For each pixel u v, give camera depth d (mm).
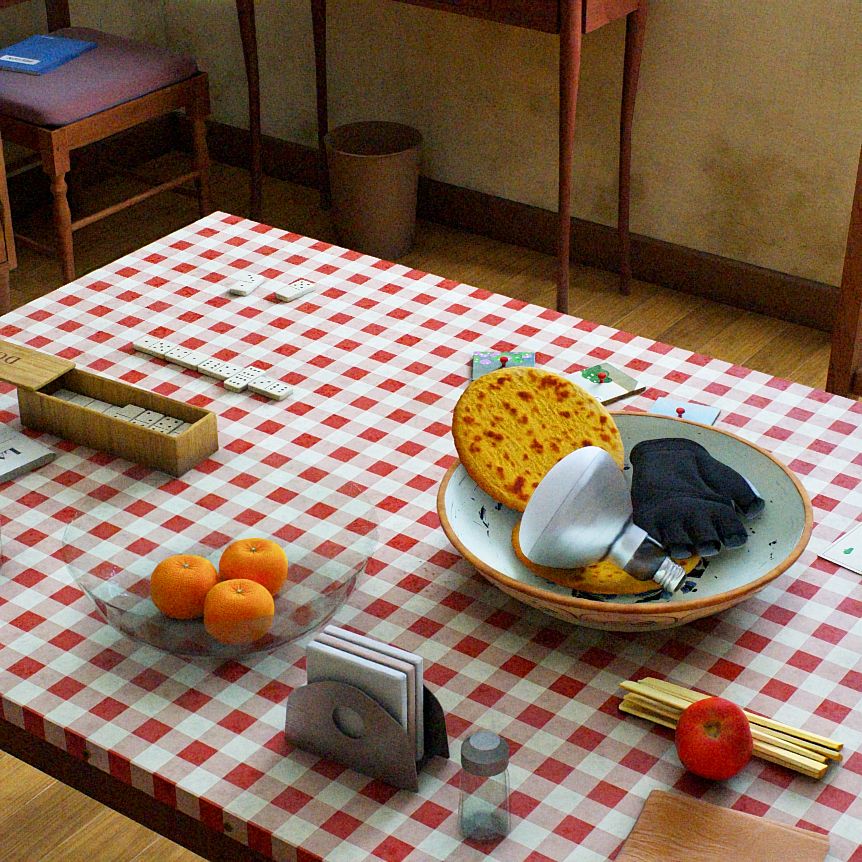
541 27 3585
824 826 1457
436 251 4251
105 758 1549
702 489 1780
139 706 1593
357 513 1857
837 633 1677
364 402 2056
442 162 4324
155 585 1677
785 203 3833
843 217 3767
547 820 1465
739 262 3949
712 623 1692
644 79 3912
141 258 2391
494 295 2289
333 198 4184
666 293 4051
